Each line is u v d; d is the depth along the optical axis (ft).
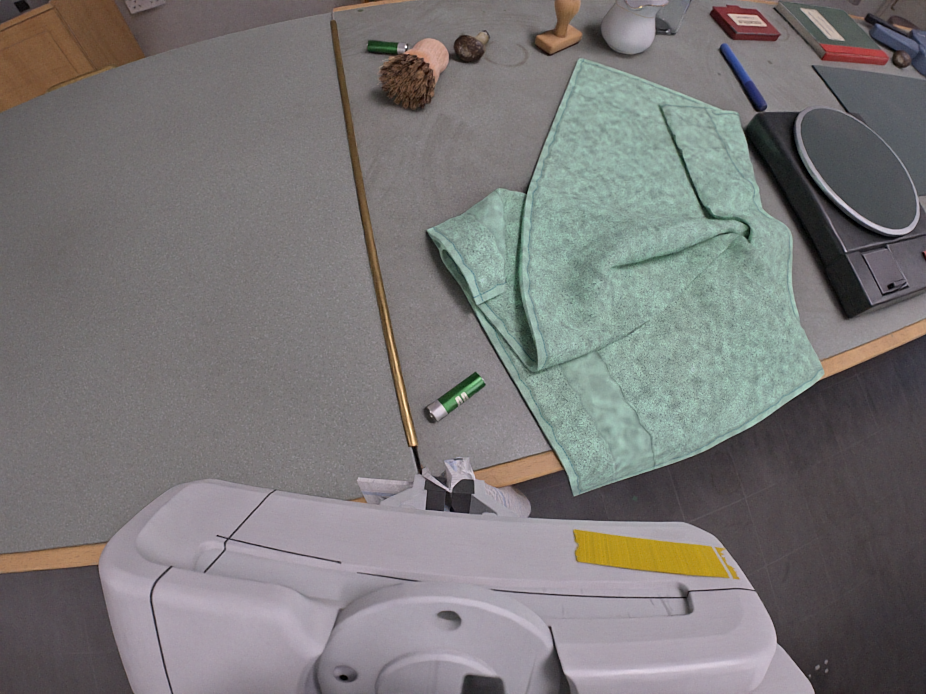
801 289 1.403
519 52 1.732
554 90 1.656
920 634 3.471
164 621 0.275
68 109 1.548
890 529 3.926
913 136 1.815
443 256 1.318
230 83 1.602
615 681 0.287
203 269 1.301
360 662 0.310
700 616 0.346
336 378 1.208
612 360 1.256
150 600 0.272
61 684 2.945
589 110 1.606
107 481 1.056
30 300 1.227
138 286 1.269
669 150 1.562
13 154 1.454
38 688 2.884
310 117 1.541
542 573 0.408
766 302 1.280
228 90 1.587
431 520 0.486
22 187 1.392
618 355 1.262
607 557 0.438
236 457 1.114
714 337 1.297
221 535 0.398
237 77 1.616
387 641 0.307
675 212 1.456
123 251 1.310
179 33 4.938
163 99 1.566
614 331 1.229
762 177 1.578
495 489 1.000
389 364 1.230
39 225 1.332
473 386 1.175
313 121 1.534
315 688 0.317
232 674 0.281
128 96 1.573
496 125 1.565
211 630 0.276
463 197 1.440
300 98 1.576
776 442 4.252
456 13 1.818
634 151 1.545
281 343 1.233
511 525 0.491
